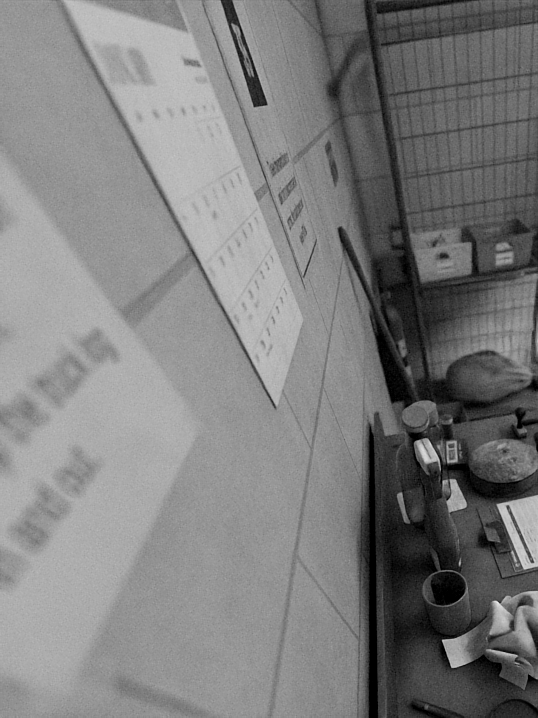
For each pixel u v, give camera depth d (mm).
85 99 205
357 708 486
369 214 1997
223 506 267
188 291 271
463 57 1640
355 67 1619
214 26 403
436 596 569
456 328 2508
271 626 305
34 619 136
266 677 284
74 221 184
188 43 336
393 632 655
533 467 822
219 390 289
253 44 534
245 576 280
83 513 161
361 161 1840
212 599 238
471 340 2513
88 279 185
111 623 167
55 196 176
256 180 454
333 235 949
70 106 194
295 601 358
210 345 287
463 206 1972
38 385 151
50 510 148
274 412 386
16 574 133
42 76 180
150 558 195
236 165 396
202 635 223
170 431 225
